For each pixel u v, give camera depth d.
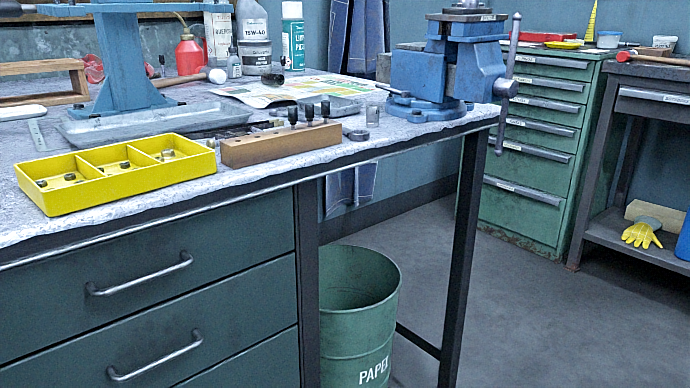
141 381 0.678
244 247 0.726
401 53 0.951
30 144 0.766
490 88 0.850
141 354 0.665
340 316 1.097
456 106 0.955
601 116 1.847
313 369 0.933
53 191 0.513
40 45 1.299
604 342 1.680
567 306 1.871
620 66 1.734
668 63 1.652
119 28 0.877
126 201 0.566
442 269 2.112
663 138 2.105
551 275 2.075
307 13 1.845
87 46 1.374
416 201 2.692
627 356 1.616
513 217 2.271
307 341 0.895
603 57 1.810
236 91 1.163
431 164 2.679
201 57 1.374
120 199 0.570
